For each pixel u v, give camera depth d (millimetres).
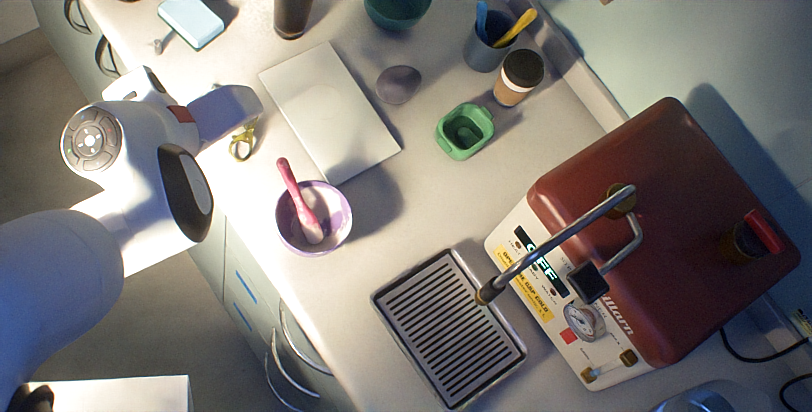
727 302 1127
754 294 1145
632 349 1144
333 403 1530
